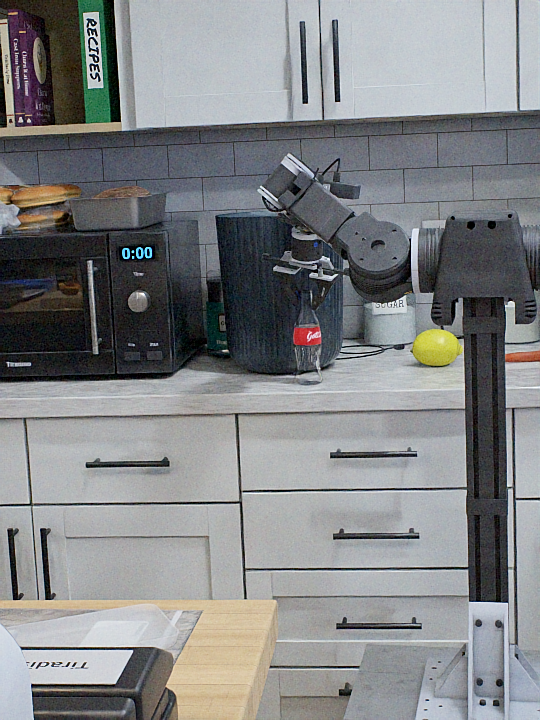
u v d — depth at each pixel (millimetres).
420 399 2243
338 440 2289
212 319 2673
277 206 1995
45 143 2882
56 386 2430
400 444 2277
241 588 2355
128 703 815
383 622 2344
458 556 2299
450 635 2334
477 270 1831
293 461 2304
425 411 2263
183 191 2865
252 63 2490
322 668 2367
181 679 1037
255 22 2476
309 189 1953
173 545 2365
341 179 2821
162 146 2853
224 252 2432
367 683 2070
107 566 2386
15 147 2891
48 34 2838
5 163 2899
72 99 2856
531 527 2276
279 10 2467
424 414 2264
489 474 1907
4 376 2483
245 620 1163
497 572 1939
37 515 2376
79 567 2392
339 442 2289
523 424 2247
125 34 2519
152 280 2418
